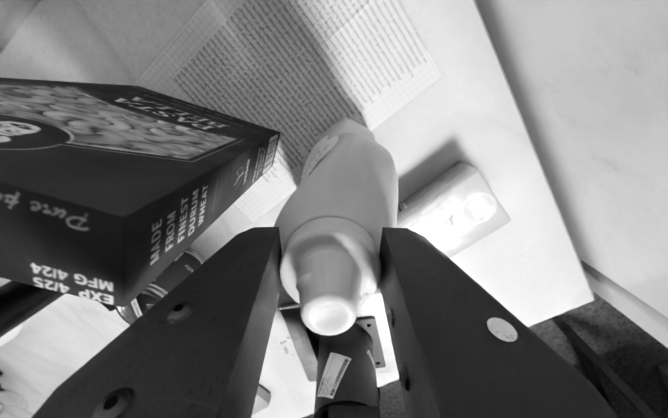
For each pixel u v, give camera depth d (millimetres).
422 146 249
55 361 381
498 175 258
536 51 192
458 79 226
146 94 213
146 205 78
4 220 72
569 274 300
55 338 363
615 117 164
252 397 68
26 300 143
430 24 211
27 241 74
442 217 235
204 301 70
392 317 83
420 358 58
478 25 211
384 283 98
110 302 82
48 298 153
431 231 241
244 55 223
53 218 71
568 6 151
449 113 237
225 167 133
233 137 177
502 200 268
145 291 240
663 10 114
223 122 208
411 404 64
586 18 146
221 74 229
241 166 158
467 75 225
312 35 216
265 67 226
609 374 1066
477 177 220
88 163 89
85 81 235
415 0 206
